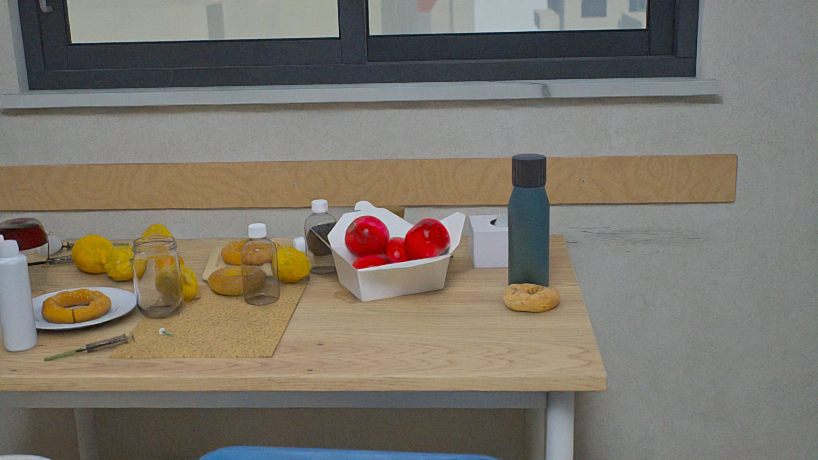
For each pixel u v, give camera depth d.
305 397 1.516
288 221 2.169
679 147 2.074
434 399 1.504
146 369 1.487
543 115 2.074
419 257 1.769
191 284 1.746
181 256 2.037
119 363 1.512
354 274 1.740
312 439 2.304
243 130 2.121
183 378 1.463
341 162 2.116
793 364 2.184
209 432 2.316
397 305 1.722
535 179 1.712
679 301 2.162
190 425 2.314
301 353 1.529
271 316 1.677
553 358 1.484
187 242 2.134
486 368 1.456
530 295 1.665
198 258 2.020
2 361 1.532
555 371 1.439
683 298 2.160
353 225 1.816
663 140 2.072
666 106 2.053
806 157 2.063
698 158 2.068
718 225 2.113
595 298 2.172
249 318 1.671
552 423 1.495
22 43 2.146
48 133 2.149
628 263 2.147
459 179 2.110
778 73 2.022
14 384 1.482
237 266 1.841
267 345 1.555
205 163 2.136
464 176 2.108
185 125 2.126
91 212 2.191
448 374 1.439
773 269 2.131
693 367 2.200
